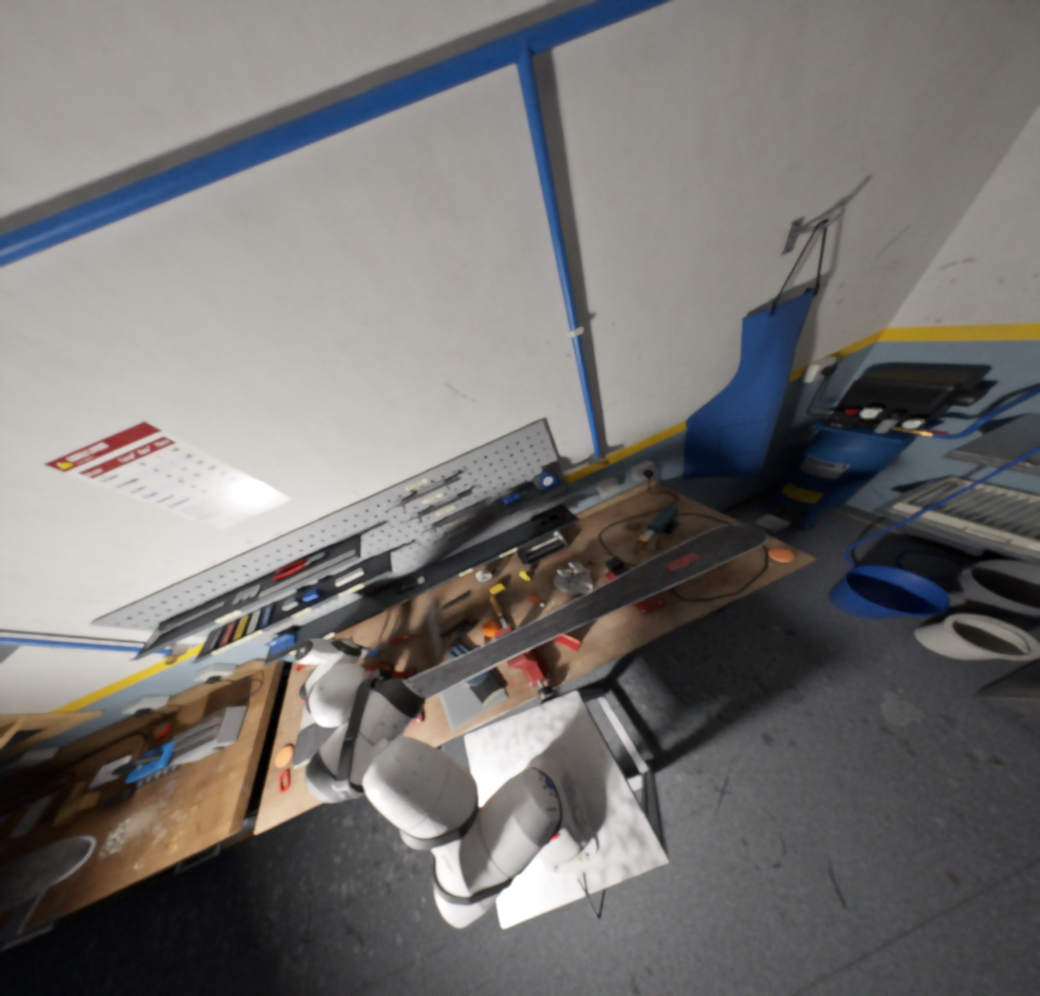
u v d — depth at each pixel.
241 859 1.359
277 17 0.297
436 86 0.342
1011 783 0.876
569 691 1.445
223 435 0.553
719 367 0.903
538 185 0.458
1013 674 1.008
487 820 0.465
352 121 0.340
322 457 0.655
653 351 0.769
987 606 1.093
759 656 1.305
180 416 0.508
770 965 0.789
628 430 0.966
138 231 0.359
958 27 0.503
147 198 0.327
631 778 1.064
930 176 0.689
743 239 0.638
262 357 0.490
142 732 1.156
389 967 0.990
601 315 0.647
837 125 0.545
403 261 0.466
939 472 1.216
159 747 1.015
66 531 0.576
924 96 0.561
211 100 0.316
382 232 0.434
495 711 0.799
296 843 1.337
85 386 0.440
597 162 0.463
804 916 0.825
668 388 0.890
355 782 0.434
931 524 1.104
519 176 0.443
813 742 1.063
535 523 1.070
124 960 1.224
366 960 1.017
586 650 0.843
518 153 0.425
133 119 0.309
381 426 0.651
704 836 0.984
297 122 0.326
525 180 0.449
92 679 0.911
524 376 0.688
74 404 0.450
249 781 0.893
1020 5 0.512
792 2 0.414
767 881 0.884
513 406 0.737
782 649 1.297
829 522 1.666
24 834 0.960
